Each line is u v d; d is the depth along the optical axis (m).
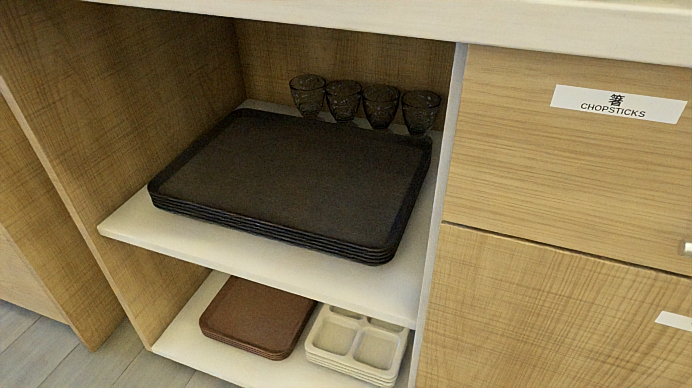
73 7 0.595
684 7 0.227
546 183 0.335
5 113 0.723
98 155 0.683
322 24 0.299
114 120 0.698
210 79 0.904
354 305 0.583
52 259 0.863
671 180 0.300
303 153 0.796
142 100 0.744
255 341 0.880
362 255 0.605
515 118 0.312
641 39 0.238
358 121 0.955
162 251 0.678
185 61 0.823
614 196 0.321
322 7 0.292
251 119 0.896
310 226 0.646
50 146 0.605
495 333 0.462
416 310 0.571
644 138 0.289
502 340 0.464
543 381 0.482
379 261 0.606
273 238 0.653
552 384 0.479
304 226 0.646
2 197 0.747
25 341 1.044
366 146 0.811
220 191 0.714
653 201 0.313
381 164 0.766
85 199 0.677
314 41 0.897
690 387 0.409
